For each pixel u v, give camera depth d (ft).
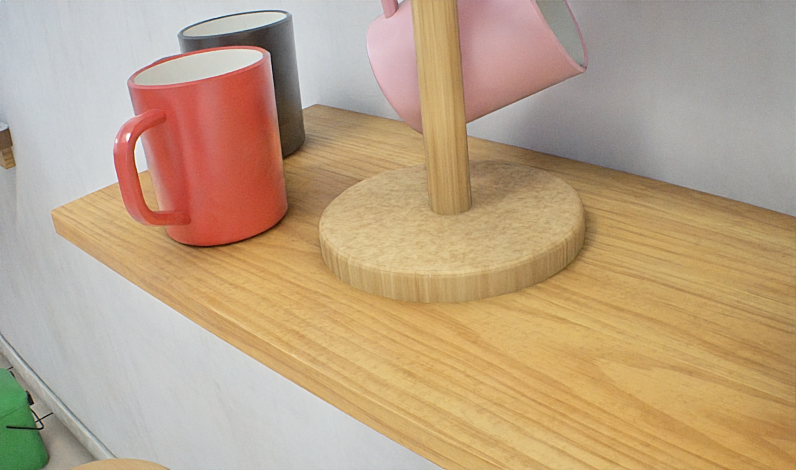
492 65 1.273
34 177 4.445
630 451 0.862
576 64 1.276
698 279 1.174
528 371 1.022
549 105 1.644
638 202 1.437
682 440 0.865
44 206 4.498
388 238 1.288
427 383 1.023
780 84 1.250
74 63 3.358
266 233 1.476
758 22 1.233
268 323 1.192
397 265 1.204
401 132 1.905
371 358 1.086
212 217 1.408
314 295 1.254
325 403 2.863
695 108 1.399
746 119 1.329
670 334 1.056
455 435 0.926
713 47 1.320
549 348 1.062
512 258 1.189
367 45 1.367
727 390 0.931
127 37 2.881
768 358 0.975
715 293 1.133
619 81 1.497
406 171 1.537
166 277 1.358
